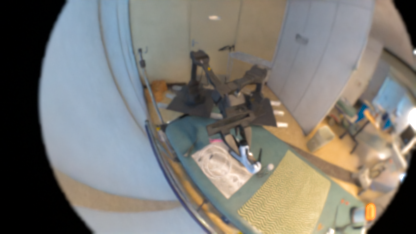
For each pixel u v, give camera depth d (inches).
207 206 29.95
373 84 74.50
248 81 18.80
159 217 6.07
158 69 78.17
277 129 68.41
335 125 76.48
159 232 3.76
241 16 66.84
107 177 3.67
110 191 2.98
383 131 63.49
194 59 22.39
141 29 52.90
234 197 16.04
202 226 6.35
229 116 11.52
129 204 3.85
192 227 10.01
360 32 20.78
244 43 82.44
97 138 4.85
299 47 66.32
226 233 20.25
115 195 3.15
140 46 60.75
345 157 47.30
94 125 5.04
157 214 6.28
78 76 3.41
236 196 16.24
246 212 13.47
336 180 35.12
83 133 3.11
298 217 11.16
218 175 19.52
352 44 27.83
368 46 44.66
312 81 60.11
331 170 41.61
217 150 24.36
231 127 12.65
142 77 77.38
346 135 65.84
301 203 13.79
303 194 15.54
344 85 37.58
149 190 9.24
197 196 32.80
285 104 89.27
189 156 22.01
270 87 110.34
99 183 2.43
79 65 3.46
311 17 47.82
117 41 18.40
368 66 51.29
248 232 10.10
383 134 62.87
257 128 31.41
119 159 7.16
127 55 34.05
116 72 16.11
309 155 52.37
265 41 84.28
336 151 52.91
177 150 22.80
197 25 65.51
